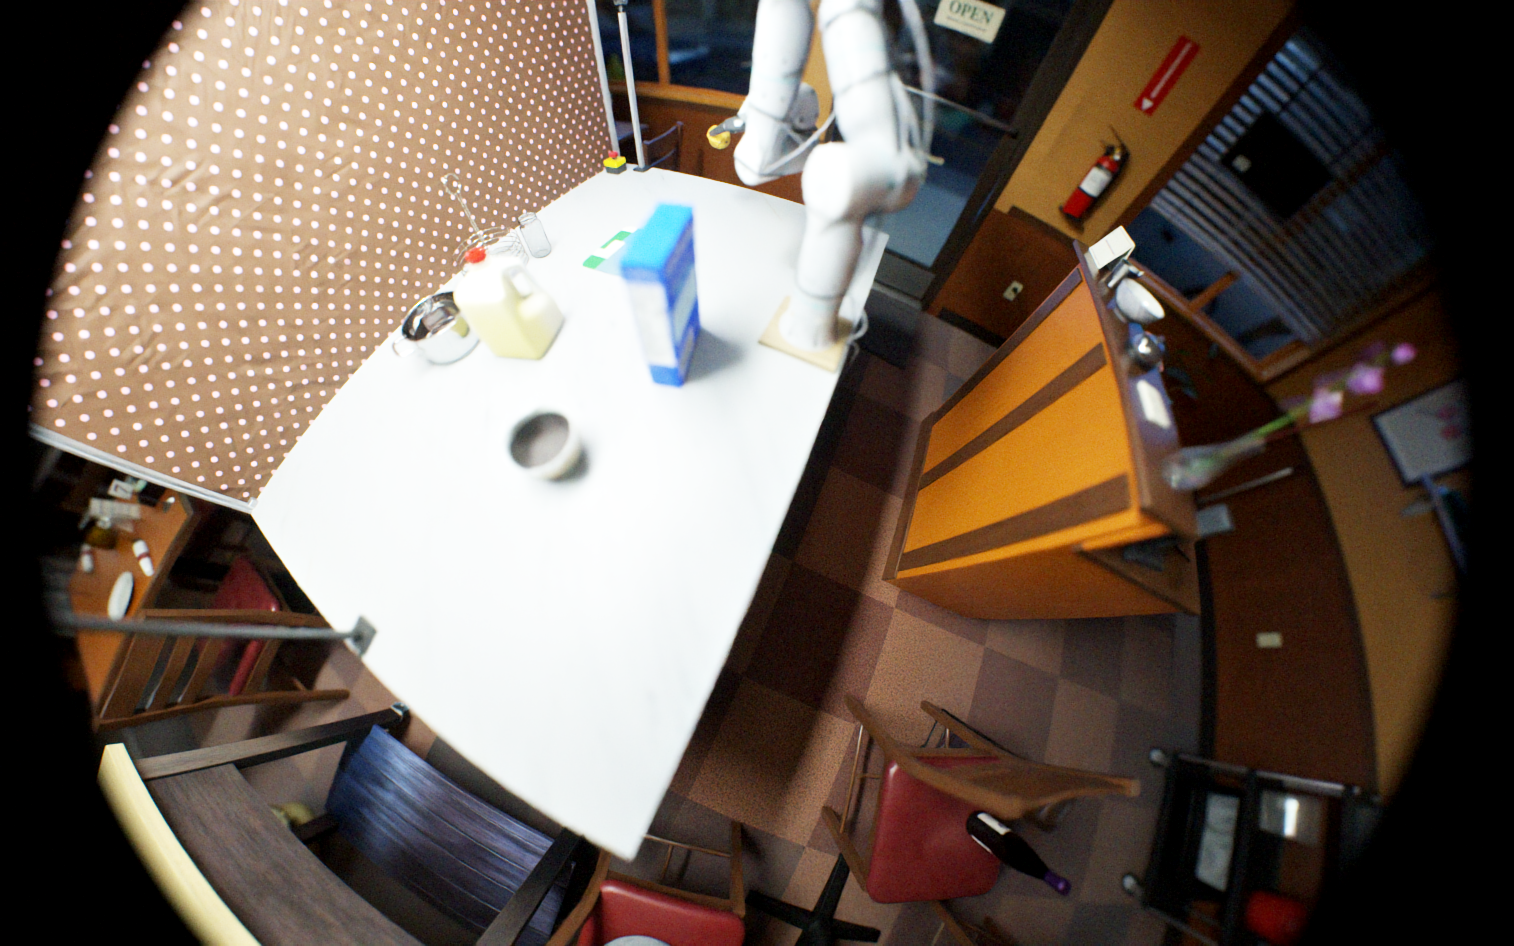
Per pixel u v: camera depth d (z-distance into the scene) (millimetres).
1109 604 649
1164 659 1240
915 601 1317
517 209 939
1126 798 949
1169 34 493
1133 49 599
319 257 488
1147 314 502
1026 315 1753
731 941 492
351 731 655
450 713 426
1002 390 1020
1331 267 587
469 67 551
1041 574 692
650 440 672
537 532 574
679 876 833
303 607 993
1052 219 1276
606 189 1106
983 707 1145
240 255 337
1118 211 1072
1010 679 1196
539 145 875
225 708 709
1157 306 522
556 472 570
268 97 250
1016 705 1149
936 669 1205
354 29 301
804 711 1116
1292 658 774
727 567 584
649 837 770
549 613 519
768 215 1084
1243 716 885
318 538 501
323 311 545
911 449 1626
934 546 1050
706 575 575
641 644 517
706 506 626
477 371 708
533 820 854
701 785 980
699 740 1046
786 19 374
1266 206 652
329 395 629
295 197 386
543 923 579
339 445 591
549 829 849
